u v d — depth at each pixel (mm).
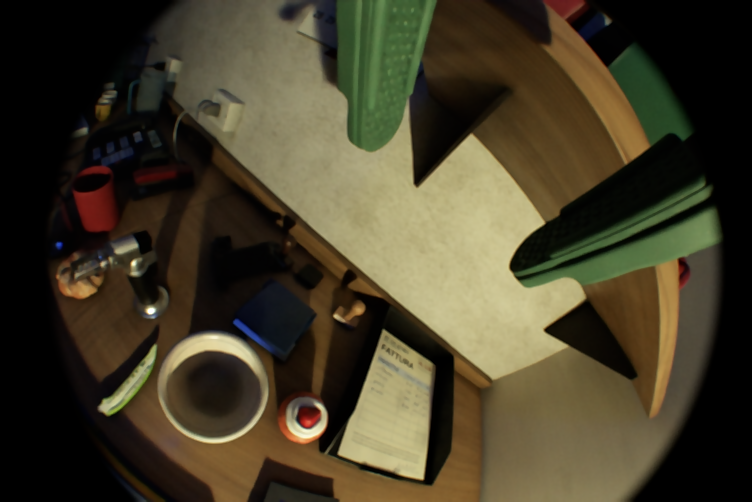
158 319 193
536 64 58
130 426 90
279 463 191
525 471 290
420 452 320
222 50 276
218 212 372
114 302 146
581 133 72
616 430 190
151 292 172
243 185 445
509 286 419
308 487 186
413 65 52
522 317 448
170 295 223
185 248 279
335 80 299
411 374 451
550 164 140
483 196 345
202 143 409
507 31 51
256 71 307
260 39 260
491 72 97
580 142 79
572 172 114
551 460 264
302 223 471
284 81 314
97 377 84
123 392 102
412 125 317
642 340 124
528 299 420
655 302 79
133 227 211
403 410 371
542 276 57
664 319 74
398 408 367
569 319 390
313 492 184
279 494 152
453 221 387
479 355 555
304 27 236
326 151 381
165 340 187
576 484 175
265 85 324
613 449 166
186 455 122
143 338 163
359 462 248
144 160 238
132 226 210
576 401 322
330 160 389
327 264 495
